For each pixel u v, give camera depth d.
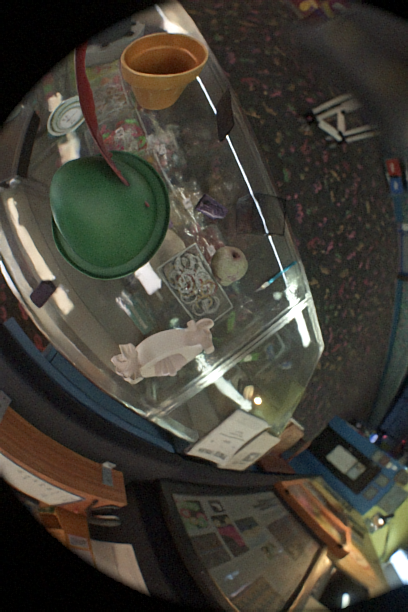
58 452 0.135
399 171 2.154
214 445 0.532
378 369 5.382
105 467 0.229
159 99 0.152
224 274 0.327
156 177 0.245
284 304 0.555
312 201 1.642
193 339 0.363
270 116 1.096
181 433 0.458
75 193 0.111
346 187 1.858
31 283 0.163
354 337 3.097
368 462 2.911
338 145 1.592
